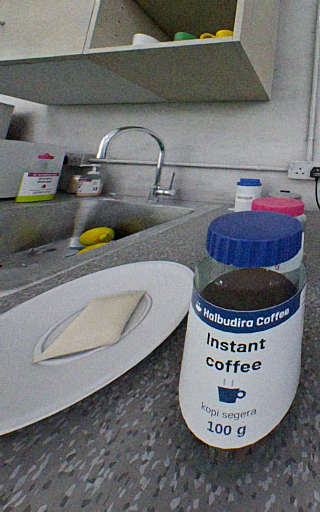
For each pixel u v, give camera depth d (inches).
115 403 3.91
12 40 19.63
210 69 19.17
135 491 2.87
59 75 22.24
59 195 26.06
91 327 5.28
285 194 14.72
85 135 32.45
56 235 21.13
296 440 3.50
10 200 21.64
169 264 8.49
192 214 19.13
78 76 22.26
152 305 6.42
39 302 5.96
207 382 3.20
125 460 3.17
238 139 27.21
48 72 21.60
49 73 21.84
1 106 31.72
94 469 3.06
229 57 16.92
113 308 6.00
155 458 3.20
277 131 26.32
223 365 3.18
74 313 5.93
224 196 26.36
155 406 3.89
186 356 3.64
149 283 7.48
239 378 3.14
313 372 4.70
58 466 3.07
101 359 4.50
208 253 4.07
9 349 4.63
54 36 18.55
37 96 30.19
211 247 3.94
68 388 3.79
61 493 2.82
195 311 3.64
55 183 23.20
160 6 21.97
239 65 18.16
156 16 23.49
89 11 18.15
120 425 3.58
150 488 2.90
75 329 5.20
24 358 4.51
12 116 36.41
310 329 5.97
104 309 5.93
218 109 28.50
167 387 4.23
